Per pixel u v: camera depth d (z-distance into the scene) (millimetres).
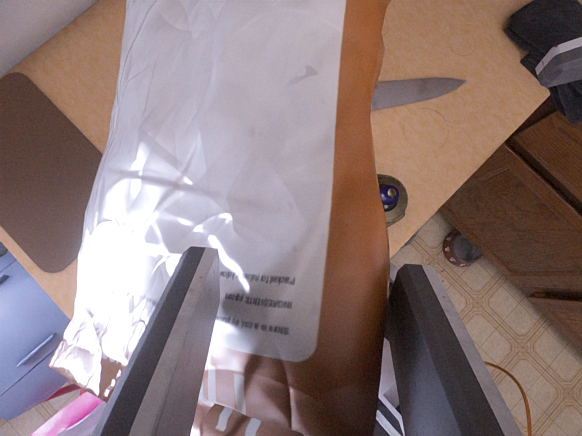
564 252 1042
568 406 1458
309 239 101
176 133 143
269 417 95
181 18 156
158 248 150
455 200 1287
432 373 75
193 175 140
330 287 95
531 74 652
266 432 101
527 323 1499
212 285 98
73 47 626
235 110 127
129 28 189
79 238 578
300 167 113
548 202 936
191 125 139
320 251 98
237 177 126
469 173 622
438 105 637
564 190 898
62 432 792
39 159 593
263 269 105
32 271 571
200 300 84
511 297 1512
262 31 123
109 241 179
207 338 97
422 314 85
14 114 602
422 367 80
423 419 77
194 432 116
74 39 629
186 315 78
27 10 566
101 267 189
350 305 93
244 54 127
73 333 206
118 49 629
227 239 120
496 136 633
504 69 651
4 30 563
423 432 77
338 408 88
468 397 66
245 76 127
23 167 591
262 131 123
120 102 191
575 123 659
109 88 618
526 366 1474
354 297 94
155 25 168
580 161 776
